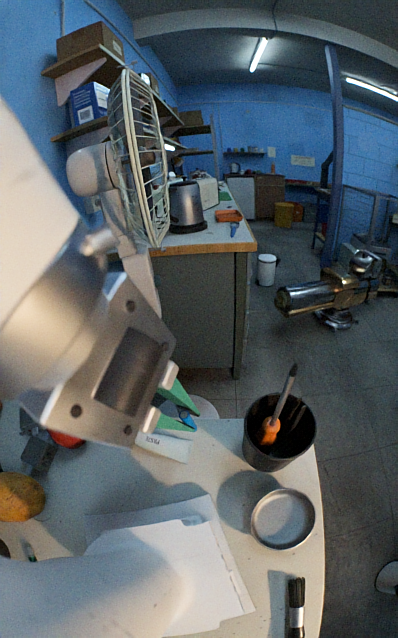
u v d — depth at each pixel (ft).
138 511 0.690
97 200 2.686
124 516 0.670
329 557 1.568
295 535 0.551
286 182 11.490
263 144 10.772
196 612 0.251
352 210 5.713
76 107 1.536
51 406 0.231
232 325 3.498
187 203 2.647
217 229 2.911
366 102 6.625
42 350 0.166
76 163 1.057
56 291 0.167
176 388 0.547
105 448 0.964
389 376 3.682
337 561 1.468
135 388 0.318
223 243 2.477
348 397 3.586
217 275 2.947
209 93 8.838
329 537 1.825
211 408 3.827
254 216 12.721
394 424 2.871
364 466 2.513
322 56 3.476
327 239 6.705
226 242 2.494
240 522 0.657
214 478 0.824
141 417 0.400
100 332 0.260
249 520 0.658
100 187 1.226
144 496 0.777
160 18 2.085
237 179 11.158
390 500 1.883
